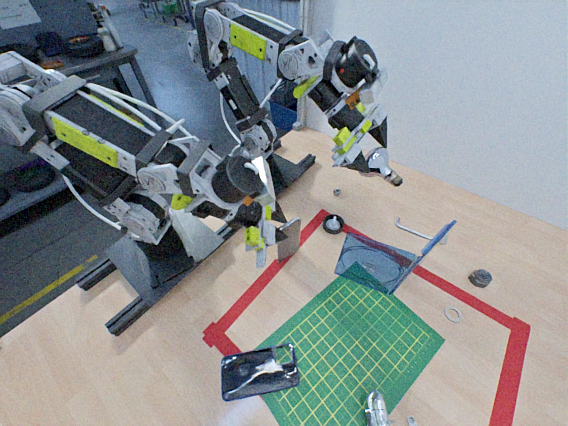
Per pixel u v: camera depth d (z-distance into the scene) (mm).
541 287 575
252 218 450
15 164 2070
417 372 474
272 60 486
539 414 432
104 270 613
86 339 534
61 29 1844
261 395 459
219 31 492
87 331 545
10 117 335
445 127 708
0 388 482
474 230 683
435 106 693
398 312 546
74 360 509
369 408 418
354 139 518
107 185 445
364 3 654
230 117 2861
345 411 440
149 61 4112
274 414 441
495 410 437
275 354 492
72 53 1637
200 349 514
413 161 834
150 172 349
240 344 518
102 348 522
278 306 566
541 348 496
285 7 2044
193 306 572
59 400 467
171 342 525
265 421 437
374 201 763
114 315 565
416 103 719
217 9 531
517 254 631
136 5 6988
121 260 616
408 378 468
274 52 473
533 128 589
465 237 669
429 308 553
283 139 993
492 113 621
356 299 567
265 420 438
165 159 353
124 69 3917
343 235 686
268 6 2148
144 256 609
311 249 660
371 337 516
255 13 516
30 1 1707
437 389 459
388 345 505
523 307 548
